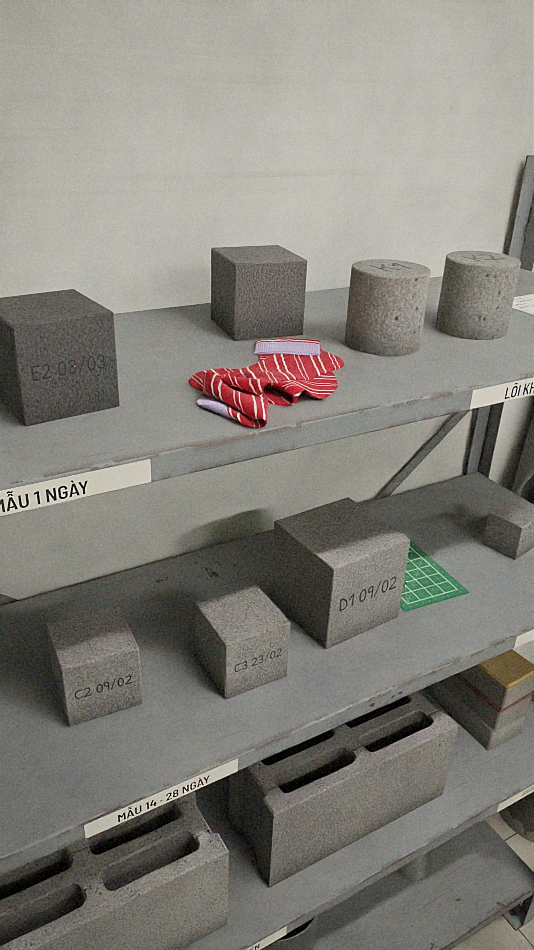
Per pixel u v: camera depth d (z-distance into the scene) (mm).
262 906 1215
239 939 1167
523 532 1312
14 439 683
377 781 1269
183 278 1105
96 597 1197
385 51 1108
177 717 980
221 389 753
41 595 1197
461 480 1600
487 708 1490
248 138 1060
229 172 1068
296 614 1155
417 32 1121
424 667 1081
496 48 1205
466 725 1558
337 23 1052
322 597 1078
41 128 920
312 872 1270
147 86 961
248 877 1258
